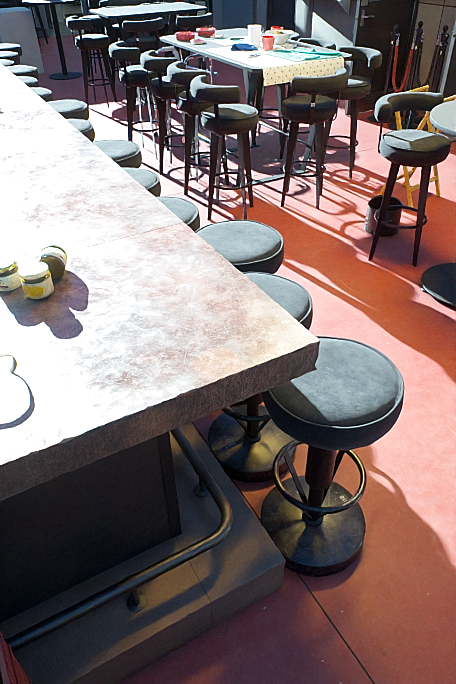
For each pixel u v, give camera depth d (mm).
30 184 1905
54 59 9397
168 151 5447
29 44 8181
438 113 2794
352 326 3032
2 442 948
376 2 5715
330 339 1684
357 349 1625
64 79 8115
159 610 1615
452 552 1938
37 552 1503
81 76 8279
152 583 1682
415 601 1801
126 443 1037
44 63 9132
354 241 3839
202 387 1055
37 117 2582
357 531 1932
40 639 1555
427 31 5957
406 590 1831
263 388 1157
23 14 7939
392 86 6449
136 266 1431
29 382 1072
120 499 1559
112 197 1800
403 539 1982
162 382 1065
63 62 8169
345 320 3079
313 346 1163
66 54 9750
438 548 1951
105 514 1562
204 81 3709
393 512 2073
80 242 1546
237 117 3637
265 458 2203
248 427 2244
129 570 1717
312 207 4312
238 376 1093
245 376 1105
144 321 1231
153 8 6604
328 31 7294
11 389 1057
